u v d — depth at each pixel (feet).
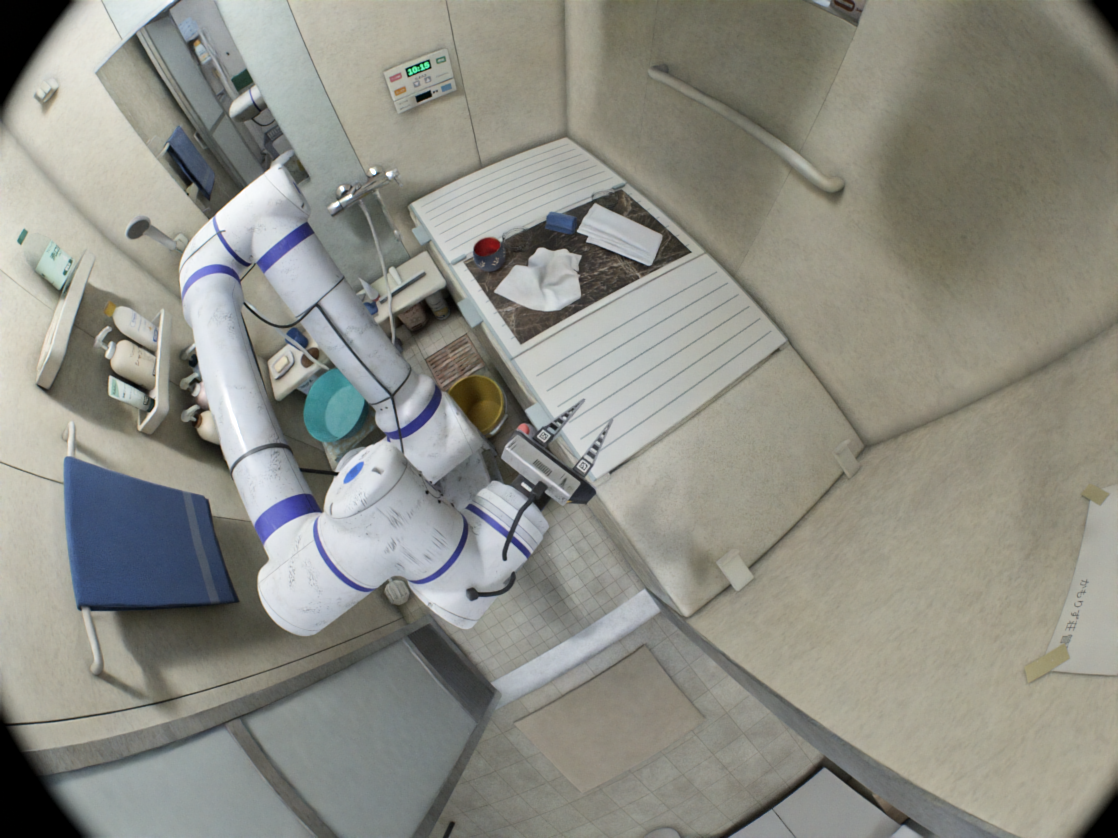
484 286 3.250
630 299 3.217
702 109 2.299
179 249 1.887
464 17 2.039
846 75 1.196
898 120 1.138
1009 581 0.563
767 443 2.866
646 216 3.558
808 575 1.811
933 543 1.096
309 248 1.544
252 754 0.799
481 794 3.136
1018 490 0.781
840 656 1.015
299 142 2.214
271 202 1.259
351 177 2.940
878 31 0.808
